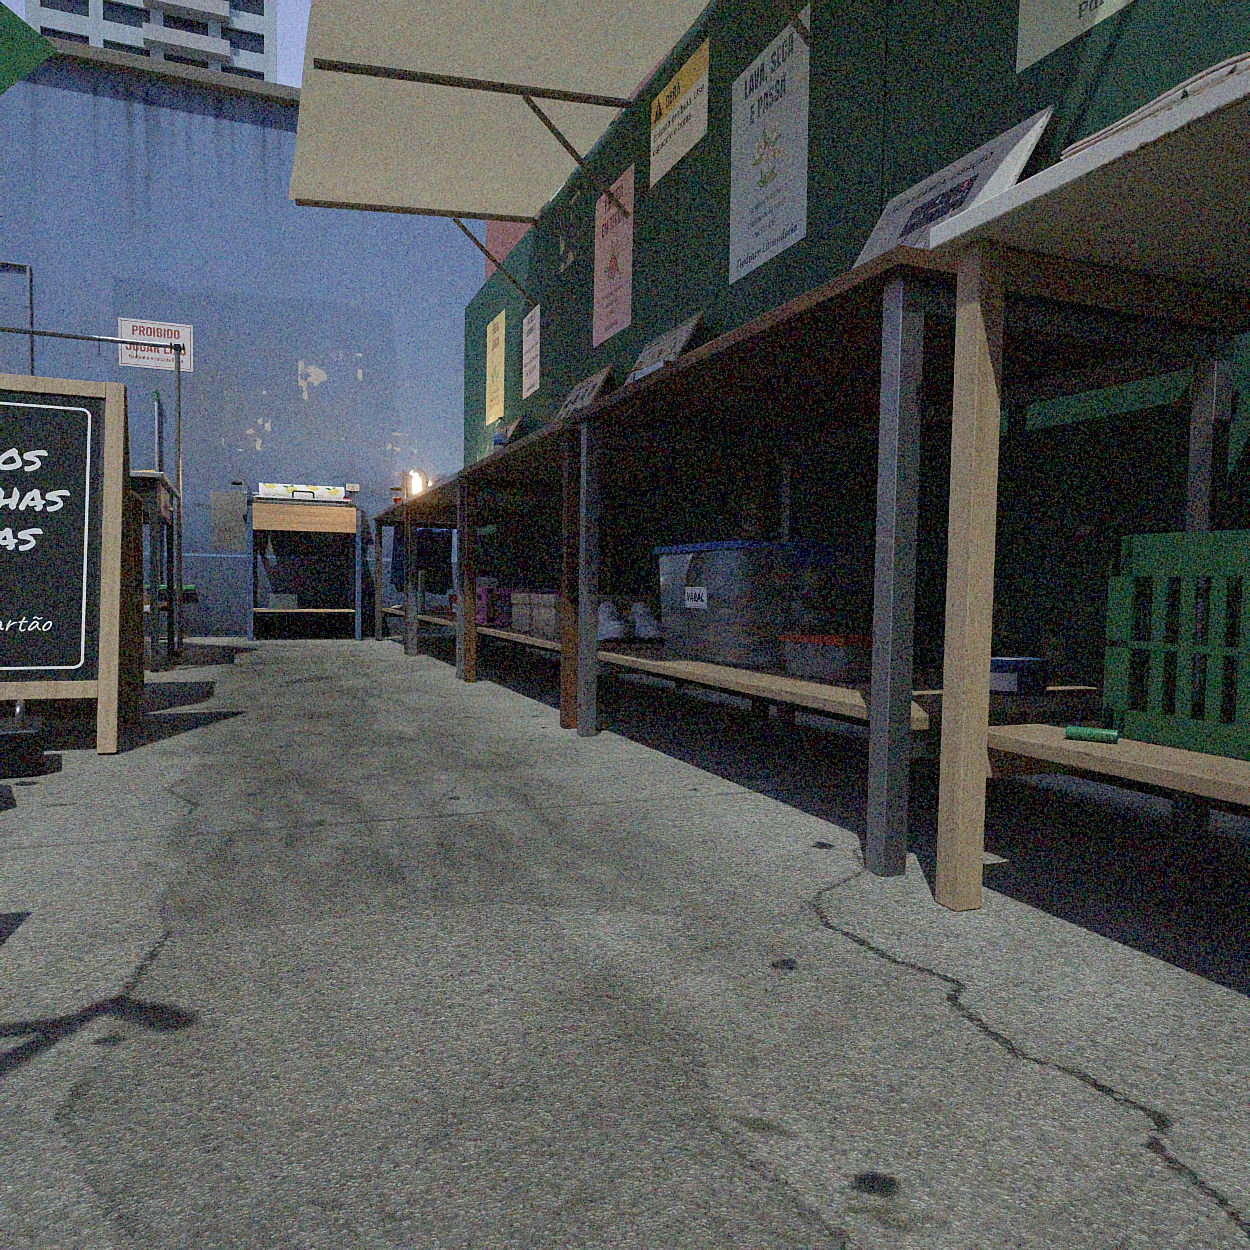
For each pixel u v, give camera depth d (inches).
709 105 116.37
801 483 93.66
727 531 112.46
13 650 72.71
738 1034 29.28
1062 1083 26.68
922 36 79.82
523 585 185.08
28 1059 27.02
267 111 225.98
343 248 234.22
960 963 35.18
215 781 64.66
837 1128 24.26
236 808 57.12
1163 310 43.83
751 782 67.40
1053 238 39.31
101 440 78.21
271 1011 30.30
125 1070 26.51
